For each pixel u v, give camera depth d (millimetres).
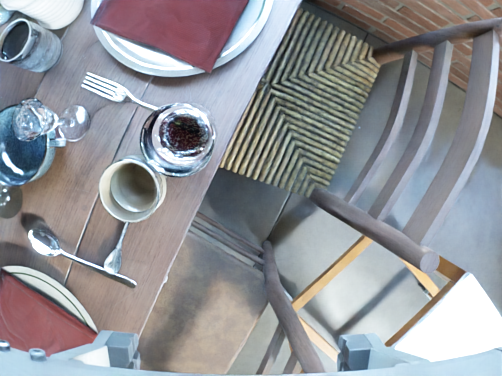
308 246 1425
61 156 627
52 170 629
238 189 1396
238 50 594
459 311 691
